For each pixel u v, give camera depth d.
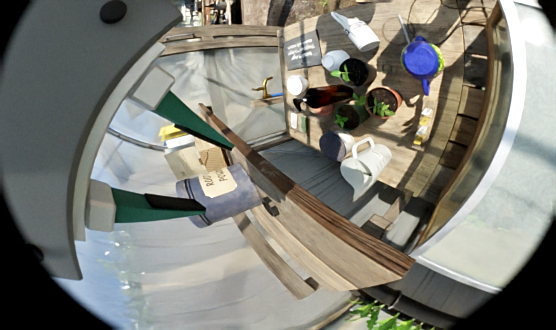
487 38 0.101
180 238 0.329
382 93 0.339
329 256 0.095
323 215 0.098
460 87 0.215
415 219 0.425
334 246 0.083
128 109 0.765
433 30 0.212
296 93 0.662
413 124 0.352
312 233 0.106
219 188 0.181
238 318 0.162
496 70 0.099
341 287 0.099
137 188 0.444
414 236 0.343
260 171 0.158
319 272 0.137
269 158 1.038
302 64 0.636
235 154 0.233
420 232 0.339
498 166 0.071
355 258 0.066
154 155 0.771
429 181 0.329
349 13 0.372
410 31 0.261
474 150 0.174
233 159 0.267
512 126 0.056
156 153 0.806
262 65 1.233
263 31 1.093
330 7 1.071
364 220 0.498
